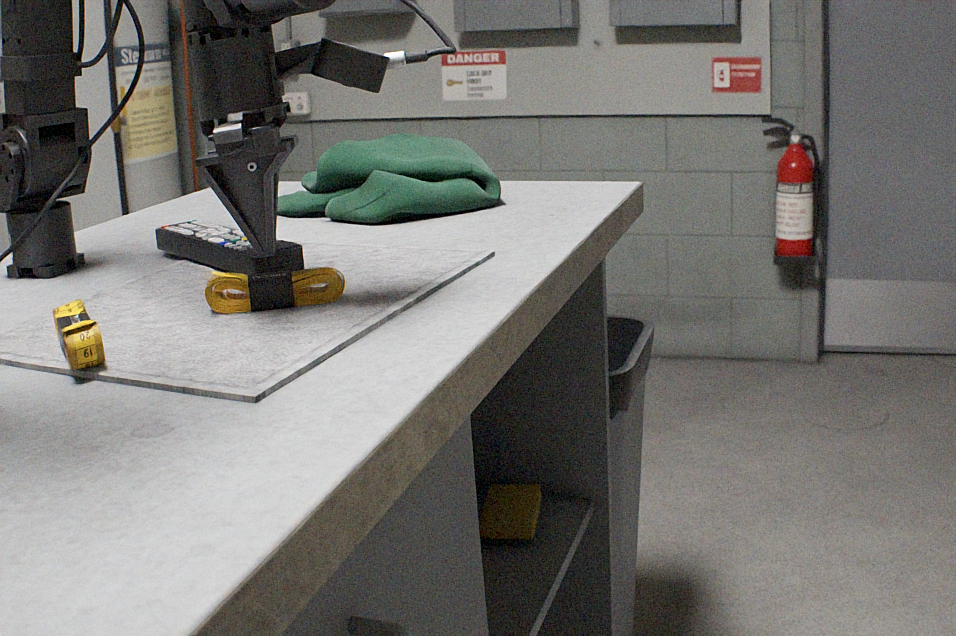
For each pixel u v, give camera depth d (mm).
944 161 2952
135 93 2829
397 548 538
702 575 1907
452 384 548
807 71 2890
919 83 2913
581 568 1271
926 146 2953
